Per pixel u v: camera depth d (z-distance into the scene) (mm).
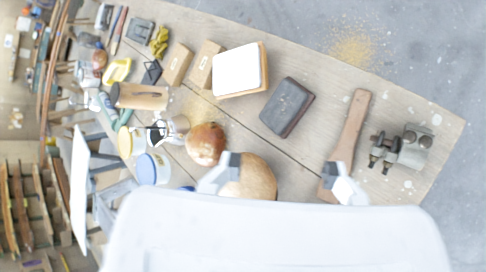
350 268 100
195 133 472
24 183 3437
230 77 469
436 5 912
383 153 298
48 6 3699
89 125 3121
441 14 901
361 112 340
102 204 1046
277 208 125
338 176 160
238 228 113
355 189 148
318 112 392
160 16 674
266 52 453
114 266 86
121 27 825
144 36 715
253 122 462
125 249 94
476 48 813
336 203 353
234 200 127
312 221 119
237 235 110
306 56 408
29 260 2180
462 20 844
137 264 89
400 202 313
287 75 426
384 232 114
